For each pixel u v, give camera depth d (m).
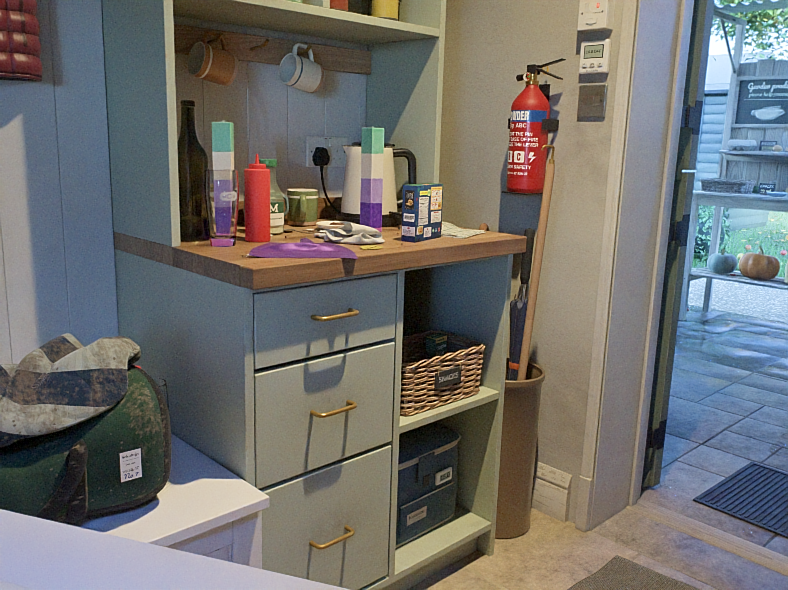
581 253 2.071
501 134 2.224
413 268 1.602
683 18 2.002
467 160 2.334
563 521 2.207
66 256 1.623
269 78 1.907
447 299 2.009
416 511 1.865
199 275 1.416
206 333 1.424
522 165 2.046
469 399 1.848
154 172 1.501
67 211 1.608
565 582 1.905
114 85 1.588
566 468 2.200
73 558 0.442
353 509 1.601
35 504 1.100
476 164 2.309
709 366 3.838
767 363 3.924
